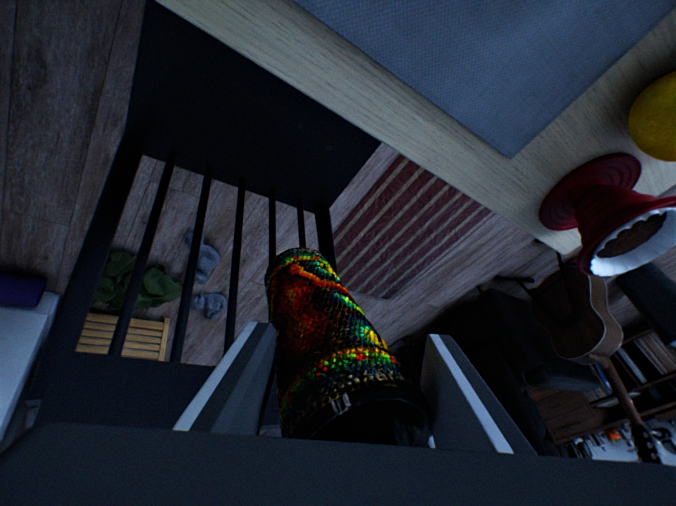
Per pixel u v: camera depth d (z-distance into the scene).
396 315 2.171
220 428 0.063
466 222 1.594
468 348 2.018
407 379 0.098
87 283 0.397
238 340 0.096
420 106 0.294
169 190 1.161
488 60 0.269
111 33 0.809
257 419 0.091
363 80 0.267
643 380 2.859
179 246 1.363
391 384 0.090
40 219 1.148
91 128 0.961
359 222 1.453
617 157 0.378
